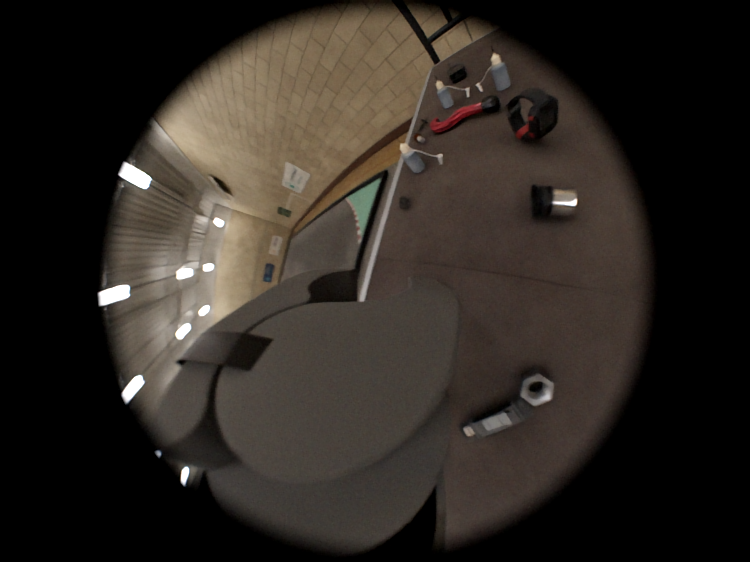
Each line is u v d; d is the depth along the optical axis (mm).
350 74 857
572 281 75
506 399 96
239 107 1042
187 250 4772
